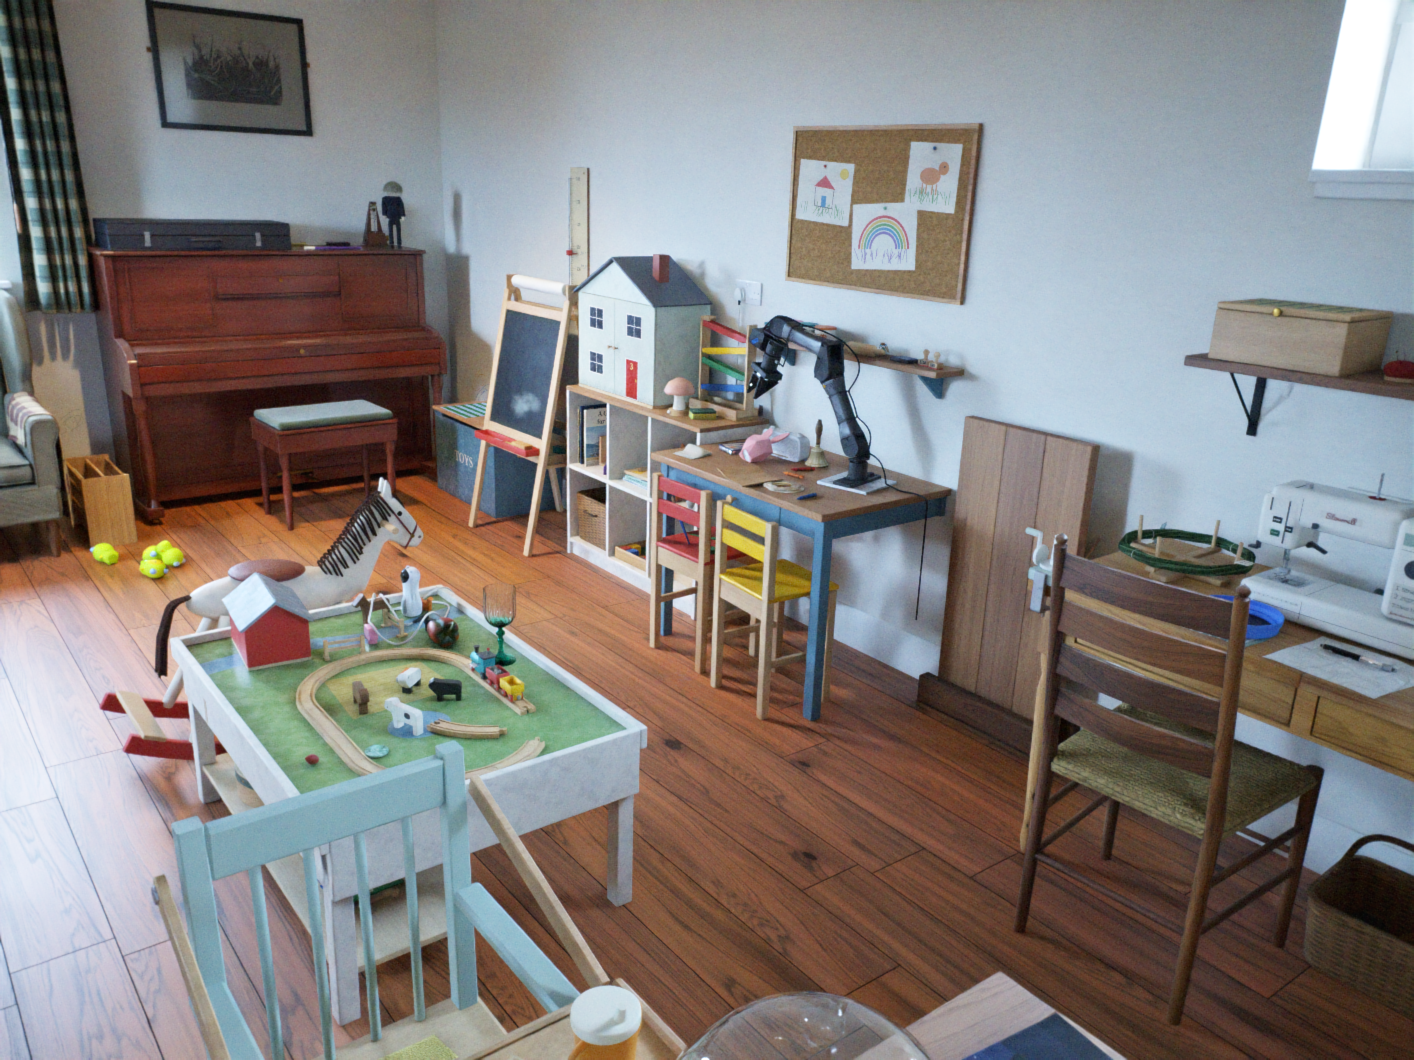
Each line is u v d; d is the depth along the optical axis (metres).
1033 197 3.268
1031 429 3.292
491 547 5.112
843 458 4.020
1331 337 2.480
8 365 5.013
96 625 4.134
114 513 4.926
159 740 3.050
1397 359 2.447
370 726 2.545
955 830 3.023
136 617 4.215
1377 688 2.187
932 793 3.199
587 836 2.934
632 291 4.418
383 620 3.087
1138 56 2.955
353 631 3.052
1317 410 2.739
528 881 1.410
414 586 3.140
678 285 4.469
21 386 4.978
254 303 5.466
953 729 3.575
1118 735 2.325
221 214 5.637
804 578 3.651
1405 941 2.546
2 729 3.386
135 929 2.542
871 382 3.898
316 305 5.645
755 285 4.289
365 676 2.789
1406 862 2.738
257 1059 1.220
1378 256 2.584
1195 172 2.883
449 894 1.510
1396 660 2.316
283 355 5.373
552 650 4.048
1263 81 2.721
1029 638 3.383
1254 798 2.370
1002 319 3.420
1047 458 3.228
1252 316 2.606
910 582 3.904
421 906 2.458
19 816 2.954
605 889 2.723
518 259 5.733
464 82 5.878
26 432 4.617
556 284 4.864
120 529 4.958
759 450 3.880
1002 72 3.286
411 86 6.034
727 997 2.386
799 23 3.900
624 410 4.661
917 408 3.749
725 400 4.468
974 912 2.691
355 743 2.470
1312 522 2.447
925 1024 1.264
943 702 3.631
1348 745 2.234
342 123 5.871
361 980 2.402
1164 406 3.048
